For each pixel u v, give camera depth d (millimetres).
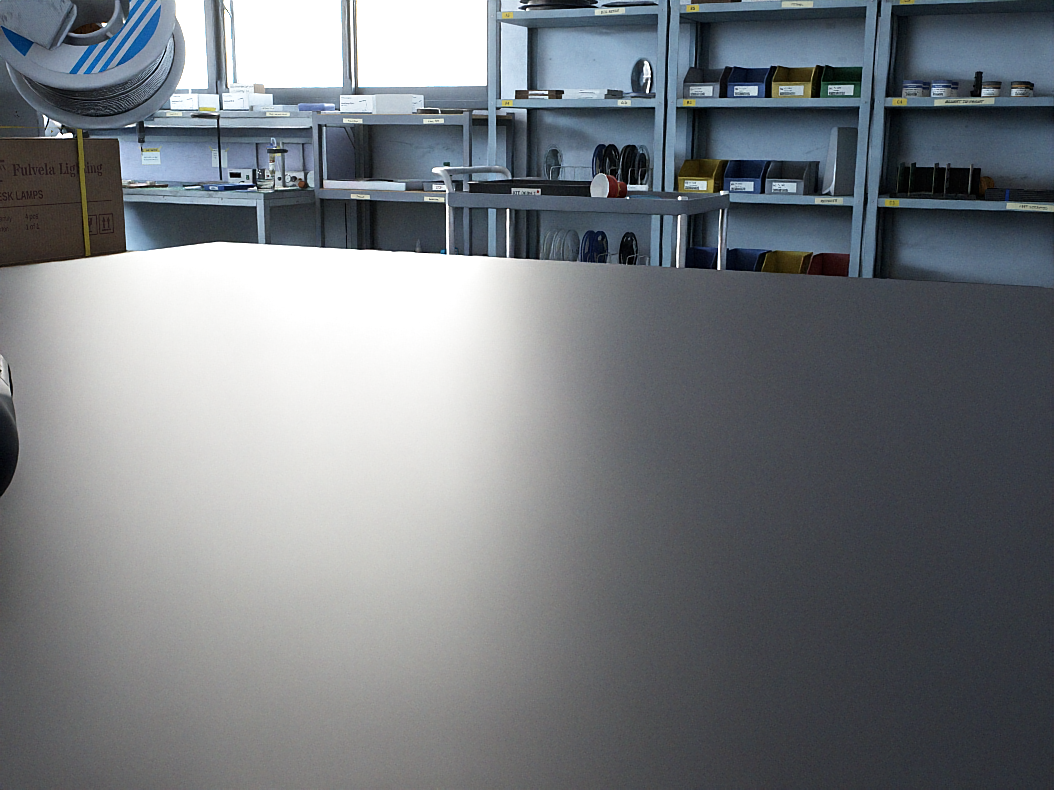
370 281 1216
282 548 435
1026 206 4106
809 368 781
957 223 4614
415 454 563
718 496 502
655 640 358
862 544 444
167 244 6345
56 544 437
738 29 4830
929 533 457
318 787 276
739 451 574
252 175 5788
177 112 5775
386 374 749
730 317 997
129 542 439
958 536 454
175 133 6107
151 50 339
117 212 2333
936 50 4525
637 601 388
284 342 860
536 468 541
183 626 365
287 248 1553
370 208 5703
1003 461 560
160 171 6198
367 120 5135
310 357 803
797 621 373
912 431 616
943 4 4121
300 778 280
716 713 313
